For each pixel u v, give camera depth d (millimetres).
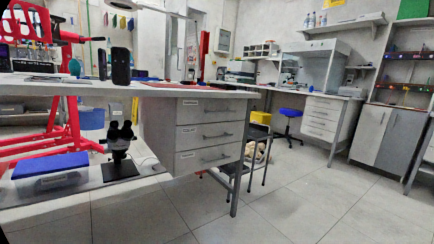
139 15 2490
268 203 1315
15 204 802
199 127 809
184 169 818
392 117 1799
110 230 962
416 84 1728
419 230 1175
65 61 1615
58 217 1007
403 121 1737
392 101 2017
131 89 565
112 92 536
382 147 1878
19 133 2079
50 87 450
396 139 1787
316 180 1709
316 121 2081
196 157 842
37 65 854
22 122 2334
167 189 1358
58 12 2280
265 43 3074
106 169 1147
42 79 532
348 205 1379
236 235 1014
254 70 3498
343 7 2331
